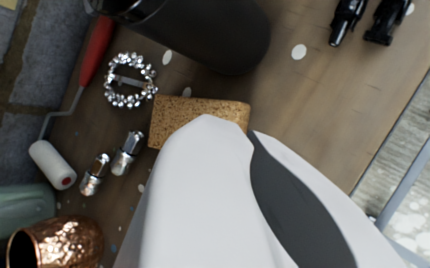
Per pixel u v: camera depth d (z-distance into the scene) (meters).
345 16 0.219
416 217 0.896
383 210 0.780
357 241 0.064
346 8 0.216
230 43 0.207
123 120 0.377
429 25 0.203
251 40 0.222
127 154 0.337
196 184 0.058
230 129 0.103
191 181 0.058
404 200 0.917
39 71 0.423
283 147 0.110
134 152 0.340
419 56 0.204
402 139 0.933
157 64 0.350
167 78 0.339
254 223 0.055
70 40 0.436
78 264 0.332
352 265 0.059
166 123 0.296
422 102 0.911
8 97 0.408
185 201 0.053
